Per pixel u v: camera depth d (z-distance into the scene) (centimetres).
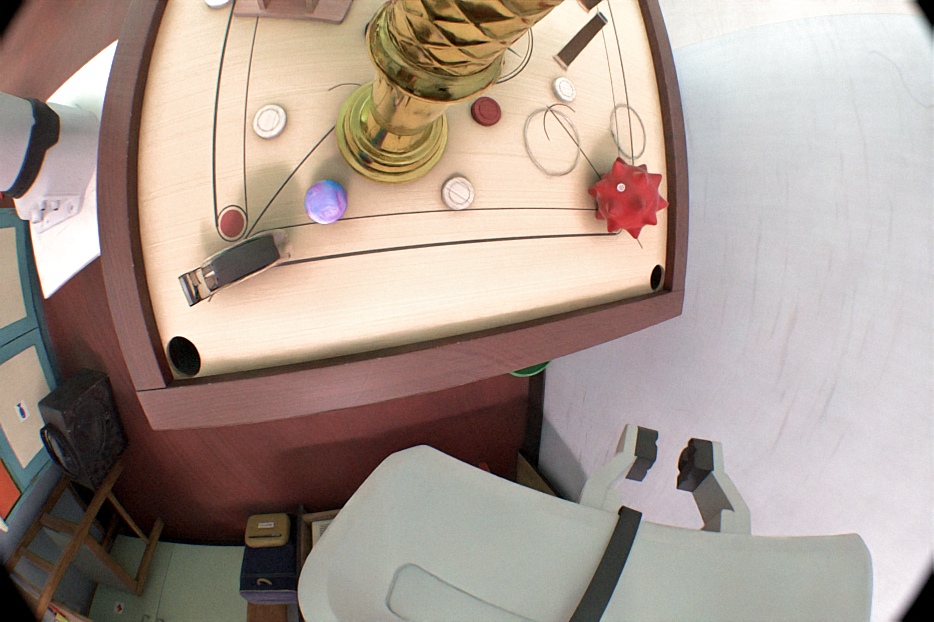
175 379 20.2
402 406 97.3
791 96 20.9
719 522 5.9
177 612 31.6
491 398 110.6
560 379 97.1
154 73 12.4
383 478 8.4
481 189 28.5
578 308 36.8
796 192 26.0
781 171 27.5
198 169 17.8
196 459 70.1
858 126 11.8
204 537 73.4
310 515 84.8
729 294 41.6
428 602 5.3
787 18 14.0
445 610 5.1
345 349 26.9
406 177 23.9
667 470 55.9
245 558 61.8
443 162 26.5
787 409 29.9
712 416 45.5
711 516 7.1
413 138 20.1
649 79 34.1
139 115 12.9
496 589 5.4
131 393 56.4
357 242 25.3
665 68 32.7
